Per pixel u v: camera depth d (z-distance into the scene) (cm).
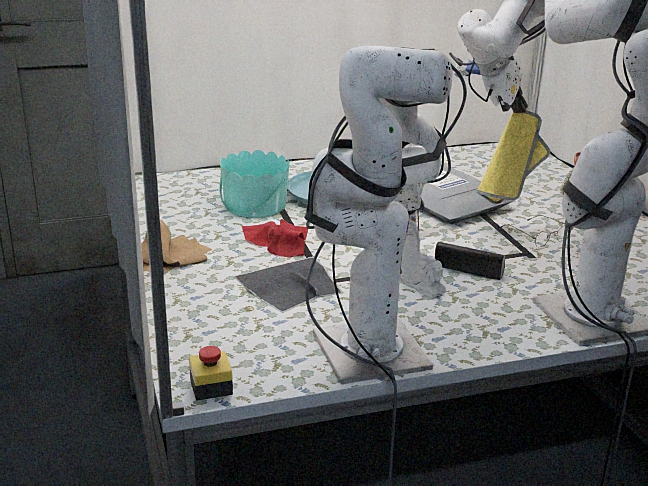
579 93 260.9
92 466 251.2
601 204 161.9
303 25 250.8
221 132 257.6
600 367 178.9
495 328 180.2
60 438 262.2
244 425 158.8
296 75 257.0
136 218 137.5
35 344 308.3
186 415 151.9
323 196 151.1
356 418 273.8
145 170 130.3
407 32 261.6
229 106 254.4
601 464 257.0
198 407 153.8
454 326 180.6
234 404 154.8
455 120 164.9
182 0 237.5
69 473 248.4
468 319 183.3
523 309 187.6
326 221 154.9
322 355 169.6
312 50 254.6
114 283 349.7
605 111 249.0
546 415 277.5
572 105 264.3
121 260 199.6
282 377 162.6
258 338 174.7
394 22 258.7
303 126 264.5
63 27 316.9
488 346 173.9
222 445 260.6
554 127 275.5
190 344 172.2
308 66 256.5
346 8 252.6
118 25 120.2
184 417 151.8
